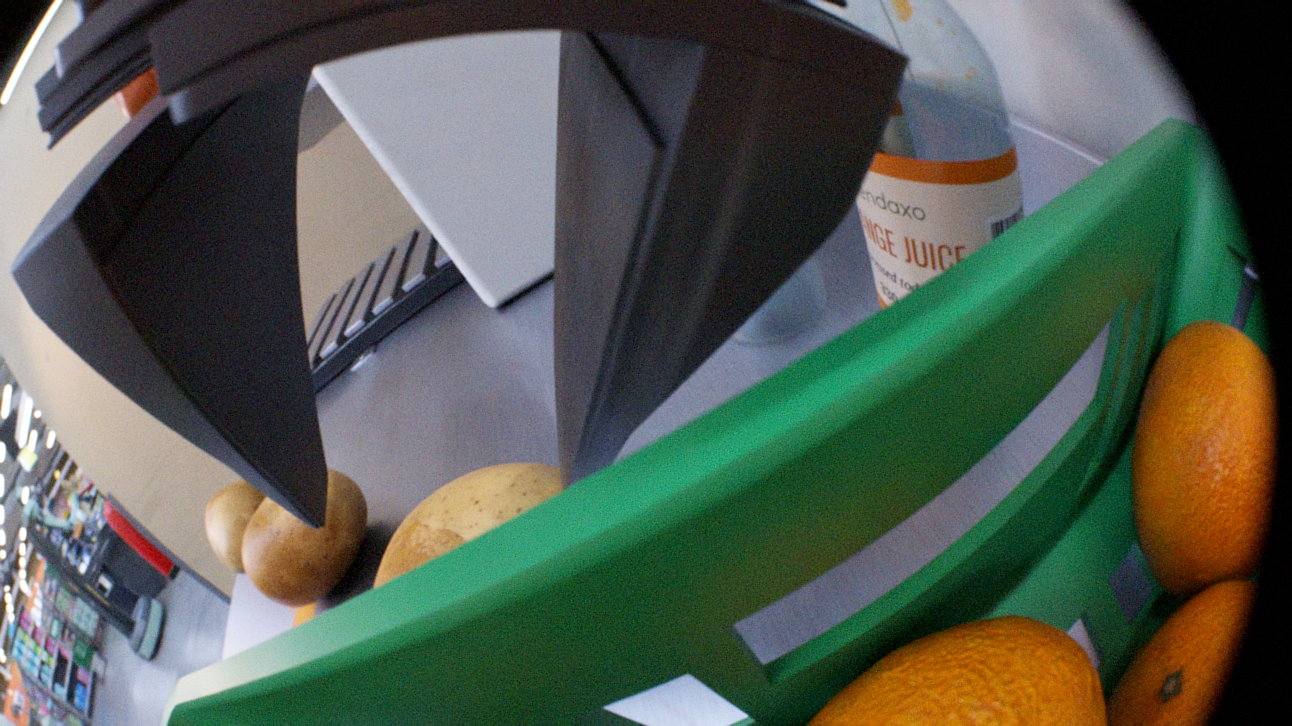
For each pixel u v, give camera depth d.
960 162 0.073
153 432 0.885
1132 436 0.076
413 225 0.818
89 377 0.720
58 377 0.662
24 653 2.019
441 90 0.251
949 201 0.082
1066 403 0.109
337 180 0.724
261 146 0.057
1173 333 0.050
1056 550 0.085
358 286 0.576
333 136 0.669
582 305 0.063
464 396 0.305
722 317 0.050
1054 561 0.084
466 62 0.243
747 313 0.050
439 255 0.449
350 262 0.827
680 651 0.050
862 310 0.192
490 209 0.312
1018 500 0.060
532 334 0.313
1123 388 0.056
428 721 0.053
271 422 0.068
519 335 0.321
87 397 0.744
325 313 0.607
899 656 0.062
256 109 0.051
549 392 0.263
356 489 0.242
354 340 0.456
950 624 0.089
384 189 0.762
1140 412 0.057
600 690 0.053
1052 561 0.084
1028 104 0.102
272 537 0.204
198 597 2.340
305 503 0.078
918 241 0.099
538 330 0.313
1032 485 0.059
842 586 0.129
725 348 0.220
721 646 0.052
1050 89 0.078
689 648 0.050
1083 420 0.056
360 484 0.304
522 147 0.290
